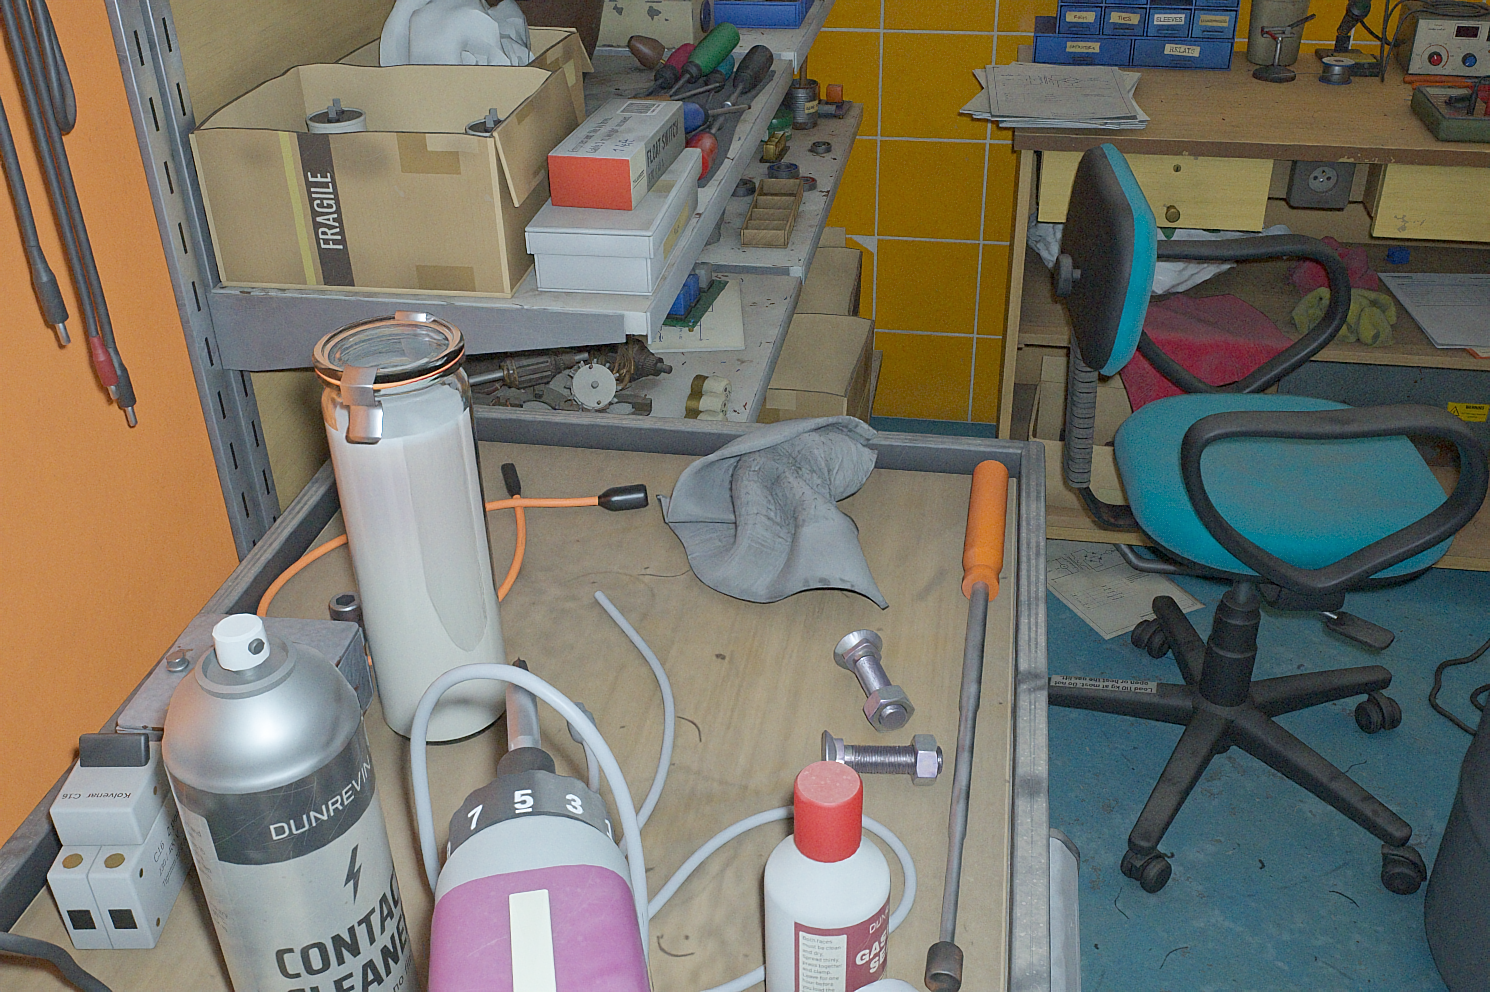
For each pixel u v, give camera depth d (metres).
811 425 0.905
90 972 0.601
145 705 0.677
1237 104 2.188
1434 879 1.745
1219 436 1.497
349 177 1.105
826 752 0.675
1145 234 1.512
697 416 1.511
